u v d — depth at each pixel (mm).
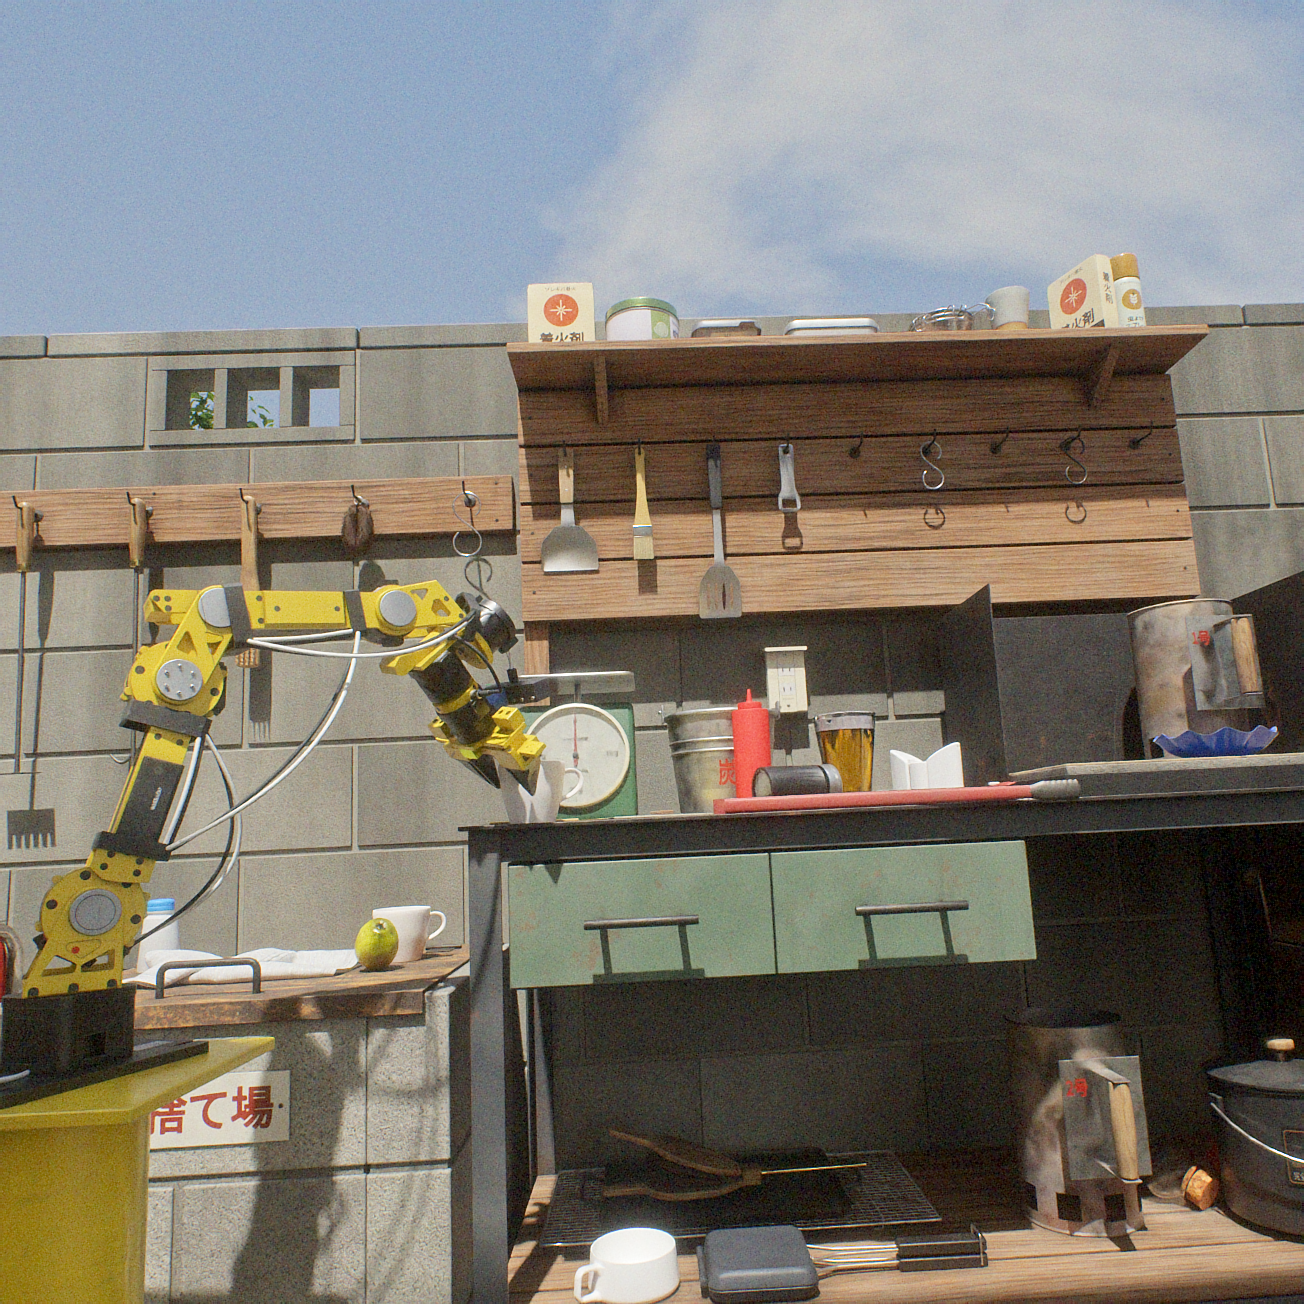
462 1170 1232
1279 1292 1161
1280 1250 1237
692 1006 1733
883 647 1858
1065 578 1808
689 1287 1215
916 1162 1619
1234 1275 1177
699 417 1832
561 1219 1451
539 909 1188
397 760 1784
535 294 1813
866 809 1210
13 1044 865
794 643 1847
